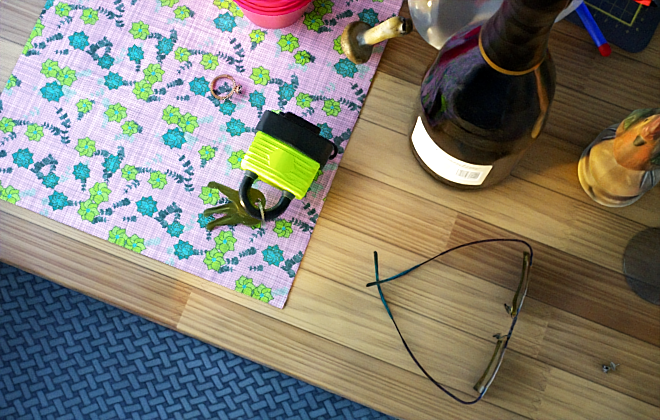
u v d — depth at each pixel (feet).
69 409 3.480
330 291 2.677
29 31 2.833
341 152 2.766
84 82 2.796
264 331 2.648
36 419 3.472
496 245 2.718
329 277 2.686
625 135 2.422
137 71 2.808
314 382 2.622
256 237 2.703
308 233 2.709
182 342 3.548
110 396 3.491
